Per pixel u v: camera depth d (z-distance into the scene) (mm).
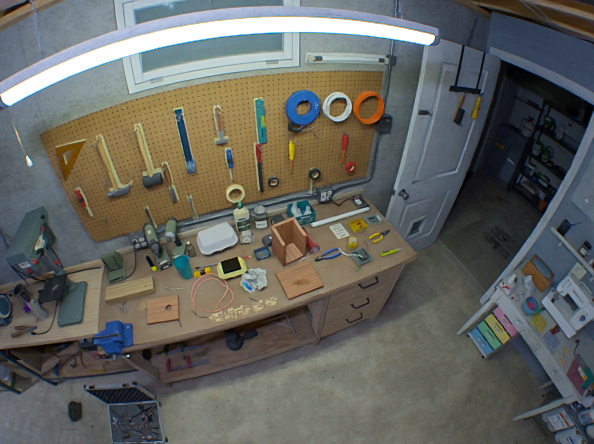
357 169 1705
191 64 975
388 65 1293
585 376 705
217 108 1091
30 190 920
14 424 887
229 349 1641
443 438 1240
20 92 304
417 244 2512
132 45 381
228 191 1405
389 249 1476
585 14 408
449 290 2239
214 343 1667
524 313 1212
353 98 1348
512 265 1704
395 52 1255
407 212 2054
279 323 1790
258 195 1542
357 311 1724
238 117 1194
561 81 935
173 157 1189
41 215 949
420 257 2566
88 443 1055
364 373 1718
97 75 806
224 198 1463
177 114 1055
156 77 947
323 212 1719
